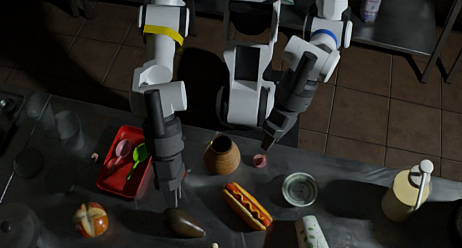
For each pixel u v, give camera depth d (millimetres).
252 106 1635
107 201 1223
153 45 1148
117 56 2602
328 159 1288
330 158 1289
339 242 1159
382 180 1250
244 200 1176
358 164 1278
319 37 1208
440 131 2327
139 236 1172
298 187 1235
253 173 1268
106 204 1218
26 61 2599
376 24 2429
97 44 2655
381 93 2457
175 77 2519
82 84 2502
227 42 1534
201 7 2493
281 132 1156
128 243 1161
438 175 2191
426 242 1149
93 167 1277
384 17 2459
